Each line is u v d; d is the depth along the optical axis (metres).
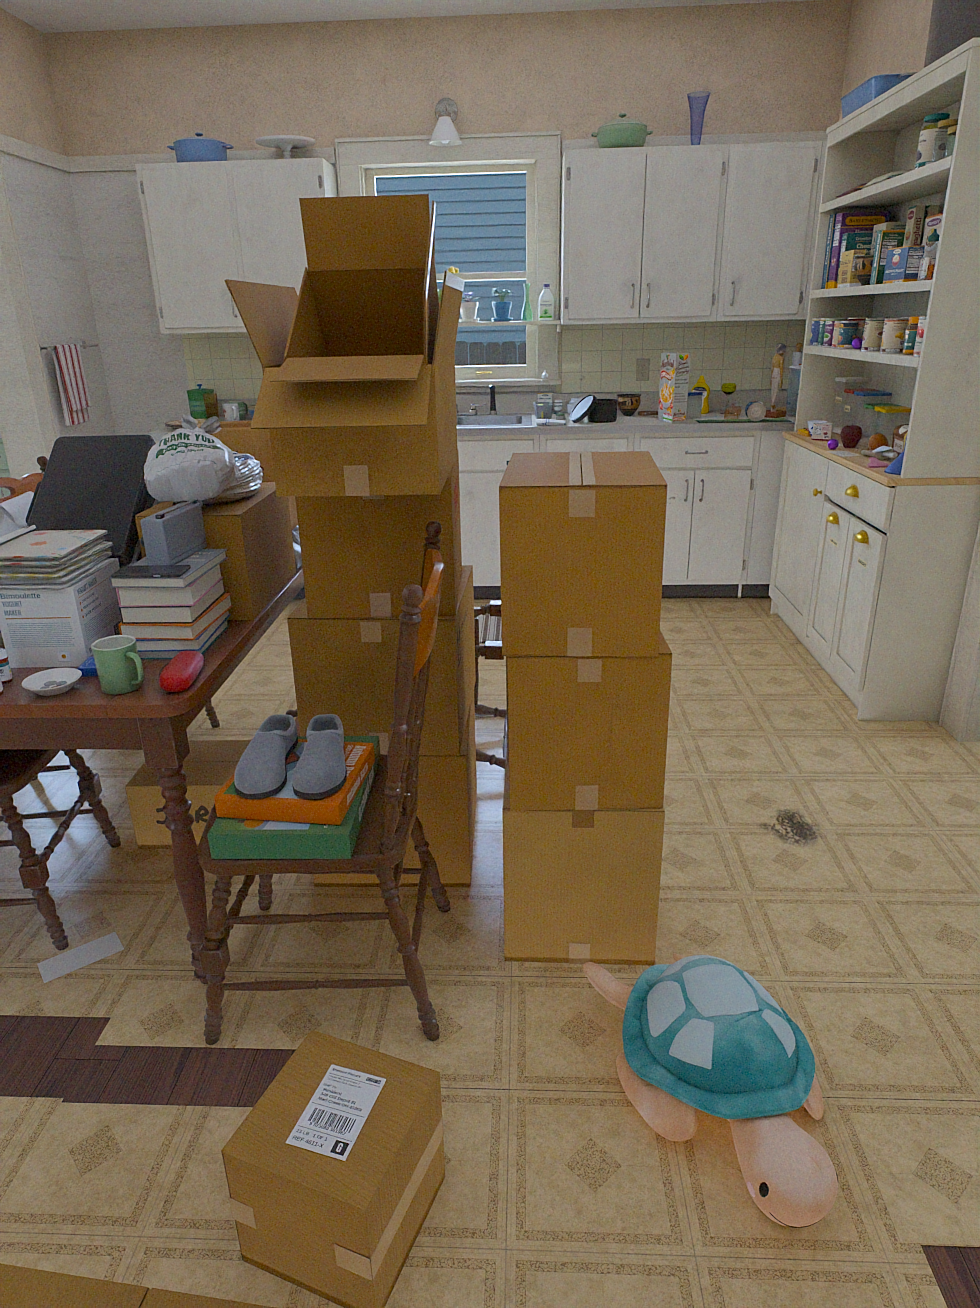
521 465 1.770
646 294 4.106
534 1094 1.638
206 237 4.105
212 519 1.956
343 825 1.607
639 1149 1.525
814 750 2.890
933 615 2.929
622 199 3.959
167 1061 1.732
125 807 2.645
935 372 2.636
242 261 4.139
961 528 2.812
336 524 1.896
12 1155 1.541
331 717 1.819
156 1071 1.710
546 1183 1.469
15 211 3.865
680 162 3.892
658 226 3.994
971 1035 1.747
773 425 4.006
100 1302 1.298
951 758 2.819
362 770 1.739
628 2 3.874
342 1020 1.821
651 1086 1.570
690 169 3.900
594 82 4.064
